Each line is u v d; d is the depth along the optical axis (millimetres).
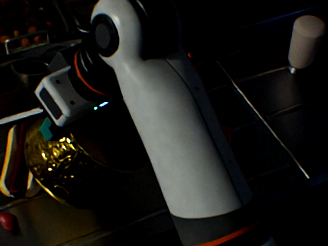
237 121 916
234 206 442
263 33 1035
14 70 905
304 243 1737
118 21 434
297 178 837
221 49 1036
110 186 666
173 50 474
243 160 861
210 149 443
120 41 439
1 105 899
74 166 636
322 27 904
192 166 440
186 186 443
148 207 803
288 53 1030
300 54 938
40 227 782
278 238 1750
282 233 1762
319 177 848
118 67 450
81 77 508
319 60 1017
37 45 958
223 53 1035
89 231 777
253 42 1056
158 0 449
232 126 905
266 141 886
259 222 454
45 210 801
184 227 455
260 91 963
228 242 441
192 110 443
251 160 860
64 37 973
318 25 907
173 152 443
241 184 453
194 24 1003
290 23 1046
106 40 447
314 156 862
